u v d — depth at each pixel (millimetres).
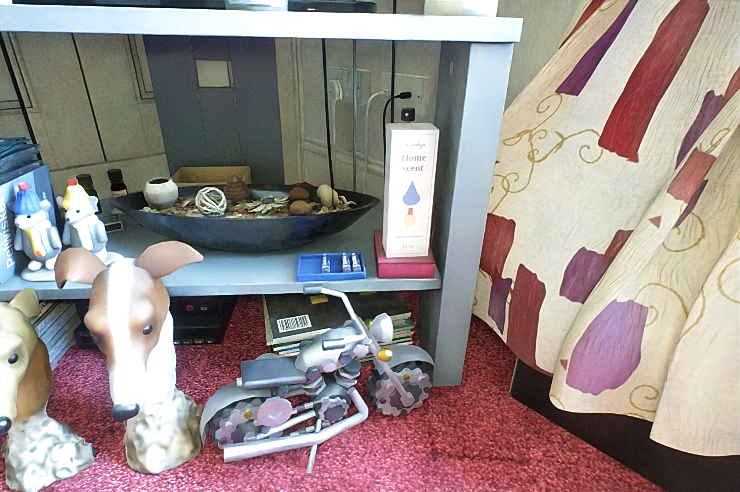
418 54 956
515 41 418
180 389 613
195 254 458
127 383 401
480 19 407
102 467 503
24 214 500
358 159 1199
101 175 1047
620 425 498
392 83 741
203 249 611
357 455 524
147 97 1056
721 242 425
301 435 497
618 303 417
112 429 550
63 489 478
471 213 505
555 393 450
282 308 650
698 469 450
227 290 533
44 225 518
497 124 460
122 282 430
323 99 1269
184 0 465
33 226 509
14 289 510
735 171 436
